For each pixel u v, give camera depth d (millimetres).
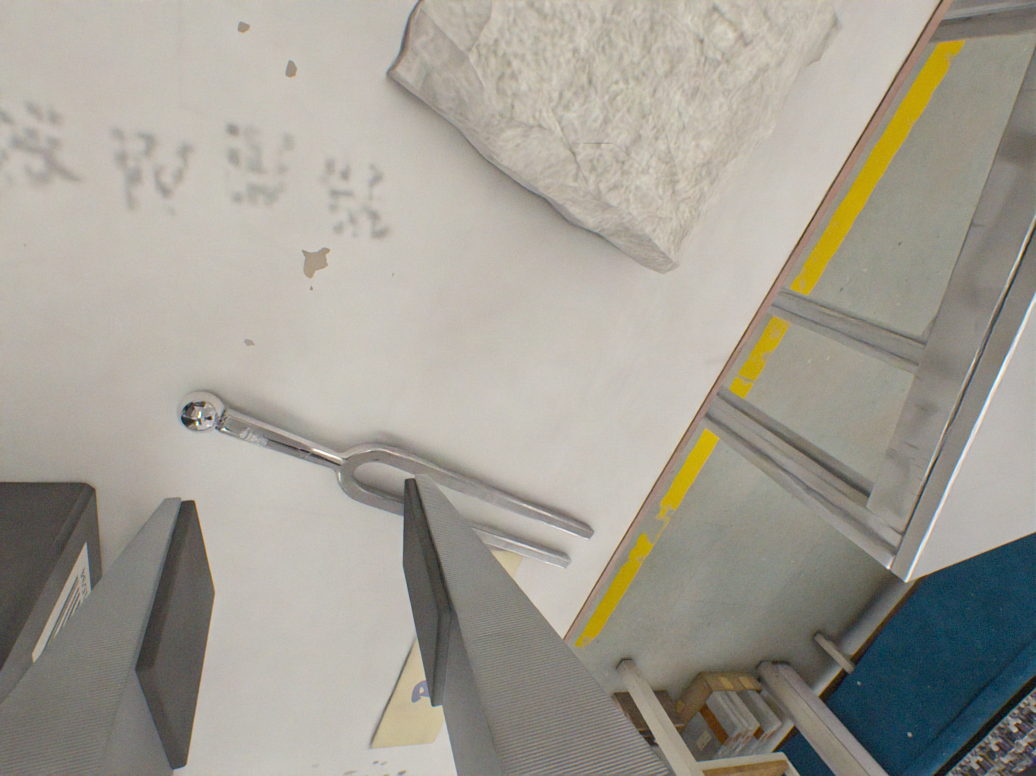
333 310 115
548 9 85
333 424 128
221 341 111
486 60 85
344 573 150
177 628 76
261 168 99
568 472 160
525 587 178
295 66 94
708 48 96
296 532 138
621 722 64
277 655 155
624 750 61
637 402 156
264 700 162
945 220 1277
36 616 89
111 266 99
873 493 466
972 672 1637
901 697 1773
